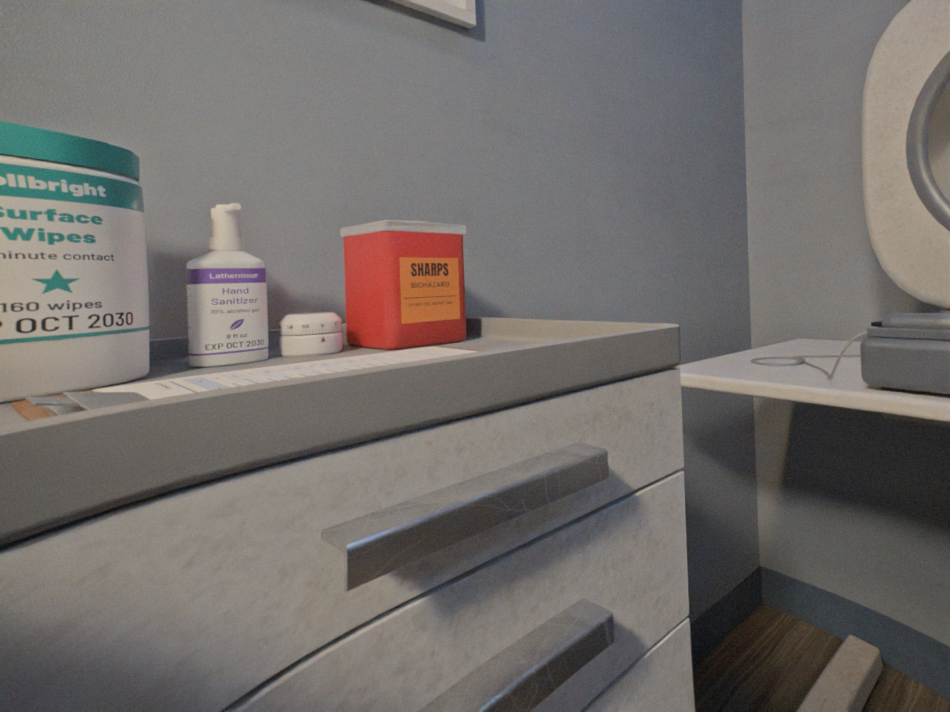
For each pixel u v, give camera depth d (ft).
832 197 4.726
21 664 0.790
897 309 4.413
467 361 1.208
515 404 1.324
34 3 1.974
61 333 1.493
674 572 1.769
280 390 0.940
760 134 5.148
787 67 4.966
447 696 1.158
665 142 4.353
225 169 2.242
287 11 2.424
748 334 5.218
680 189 4.486
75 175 1.521
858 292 4.604
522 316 3.295
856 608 4.694
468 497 1.118
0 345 1.453
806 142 4.865
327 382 0.995
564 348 1.422
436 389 1.152
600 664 1.512
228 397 0.886
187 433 0.850
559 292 3.513
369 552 0.955
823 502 4.840
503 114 3.231
